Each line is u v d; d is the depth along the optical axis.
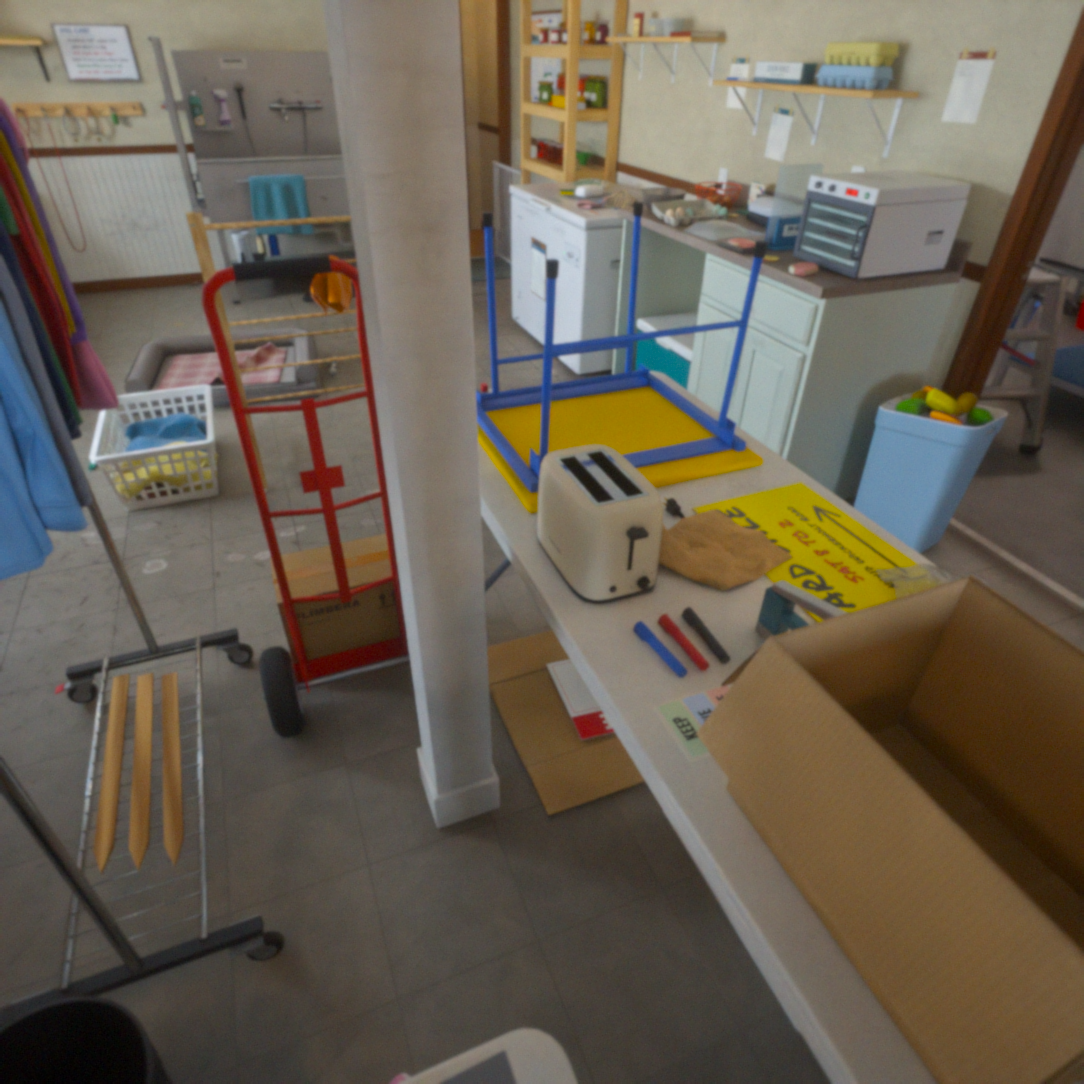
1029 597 2.465
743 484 1.617
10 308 0.885
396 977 1.436
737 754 0.782
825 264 2.498
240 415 1.572
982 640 0.881
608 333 3.918
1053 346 3.154
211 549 2.632
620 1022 1.375
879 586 1.310
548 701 2.020
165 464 2.815
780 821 0.722
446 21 0.831
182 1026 1.359
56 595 2.404
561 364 4.205
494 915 1.541
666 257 3.649
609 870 1.628
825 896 0.667
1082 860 0.818
